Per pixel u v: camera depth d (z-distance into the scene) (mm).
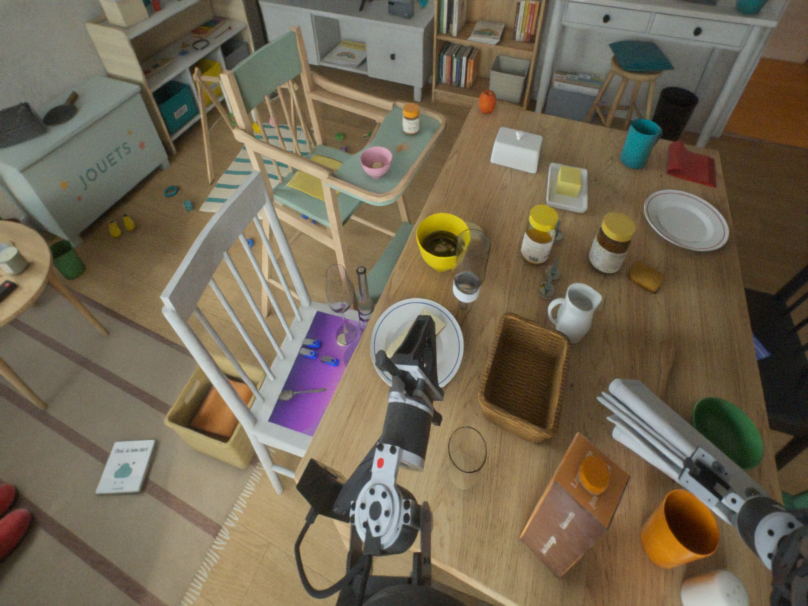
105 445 1536
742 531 458
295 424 1079
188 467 1479
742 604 521
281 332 1829
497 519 660
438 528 654
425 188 2414
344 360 1190
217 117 2958
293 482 1446
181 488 1437
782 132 2673
